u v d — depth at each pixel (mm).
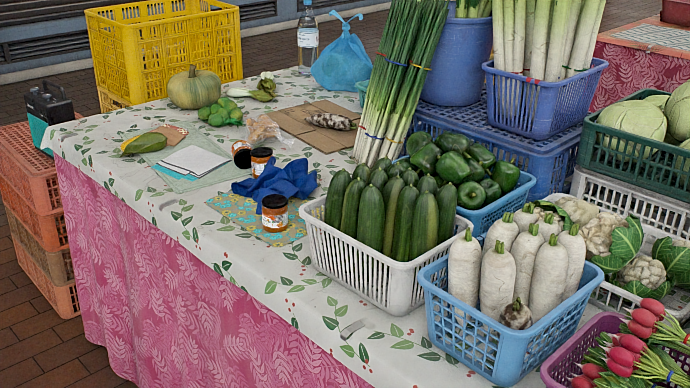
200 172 1925
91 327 2521
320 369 1419
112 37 2879
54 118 2446
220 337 1744
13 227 2985
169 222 1736
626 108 1633
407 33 1810
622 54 3461
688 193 1530
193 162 1973
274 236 1626
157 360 2080
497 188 1582
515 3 1693
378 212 1364
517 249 1230
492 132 1806
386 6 8273
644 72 3413
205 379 1876
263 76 2695
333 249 1410
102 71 3087
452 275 1229
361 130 1949
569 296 1255
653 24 3791
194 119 2331
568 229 1434
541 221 1270
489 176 1764
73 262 2437
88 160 2044
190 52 3019
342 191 1424
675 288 1460
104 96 3232
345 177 1423
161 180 1896
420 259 1275
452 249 1212
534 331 1089
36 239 2665
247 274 1512
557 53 1648
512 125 1790
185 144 2123
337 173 1429
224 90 2619
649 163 1574
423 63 1788
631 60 3437
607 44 3506
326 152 2074
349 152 2096
